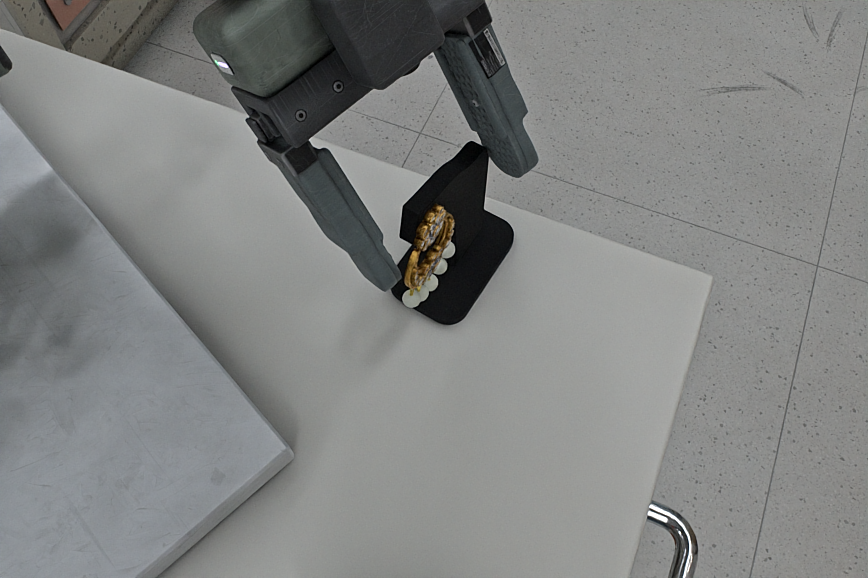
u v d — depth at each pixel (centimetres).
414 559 34.1
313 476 36.1
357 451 36.6
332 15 23.7
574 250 41.4
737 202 139.5
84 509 33.5
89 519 33.3
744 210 138.7
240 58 24.6
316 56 25.6
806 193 140.0
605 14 163.2
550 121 149.8
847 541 111.2
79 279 39.0
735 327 127.8
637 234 137.0
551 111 151.0
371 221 30.3
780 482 115.5
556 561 33.9
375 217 42.9
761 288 131.1
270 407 37.7
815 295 130.1
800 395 121.9
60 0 134.5
